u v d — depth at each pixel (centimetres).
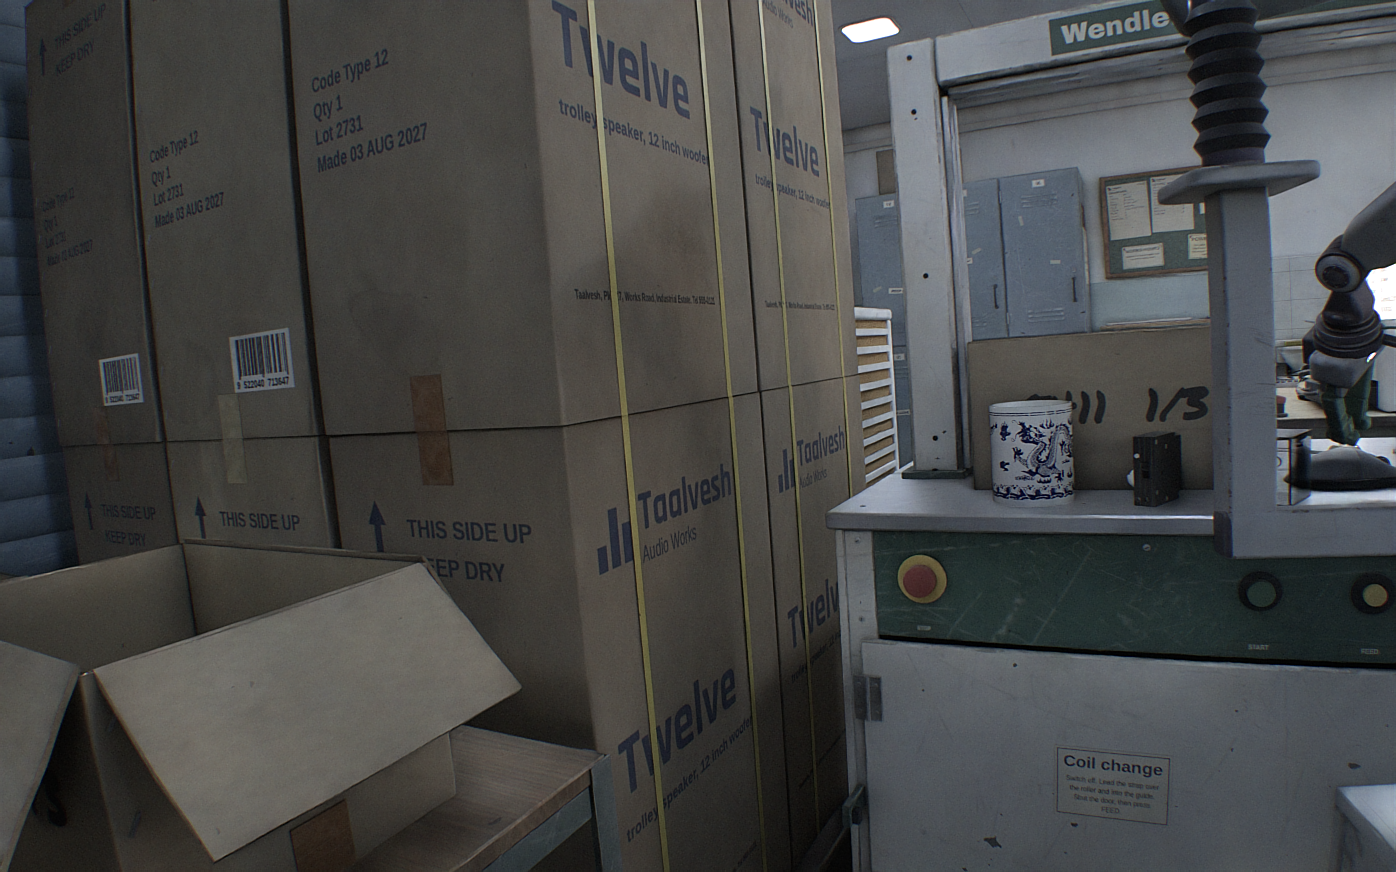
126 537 126.8
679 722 99.4
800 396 136.1
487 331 84.1
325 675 52.2
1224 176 34.6
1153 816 89.3
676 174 101.9
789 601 130.3
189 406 112.6
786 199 133.8
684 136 104.0
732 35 118.5
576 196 83.6
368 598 59.3
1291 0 38.8
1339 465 89.4
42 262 131.5
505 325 82.9
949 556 98.9
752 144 123.0
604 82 88.5
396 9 85.3
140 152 112.6
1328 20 93.1
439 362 87.7
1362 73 375.1
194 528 115.5
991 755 97.7
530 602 86.4
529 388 82.4
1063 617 93.3
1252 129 35.5
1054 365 104.2
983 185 431.1
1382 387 151.8
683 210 103.2
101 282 121.3
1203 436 96.8
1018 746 96.0
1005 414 97.5
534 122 78.5
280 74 95.7
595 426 86.1
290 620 53.7
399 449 93.1
